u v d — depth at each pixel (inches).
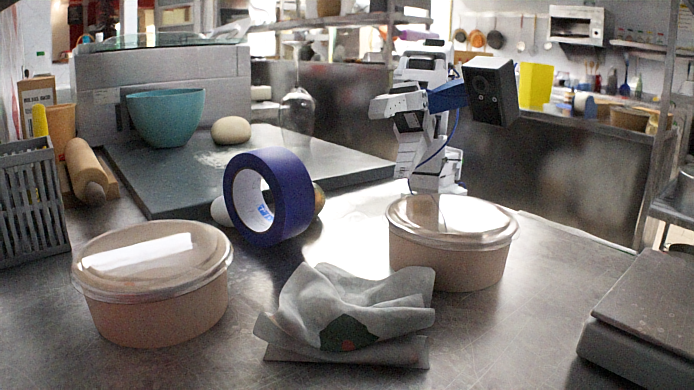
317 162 31.57
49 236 17.37
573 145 65.35
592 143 62.60
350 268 18.50
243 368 12.14
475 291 16.85
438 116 87.02
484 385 11.69
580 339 12.31
